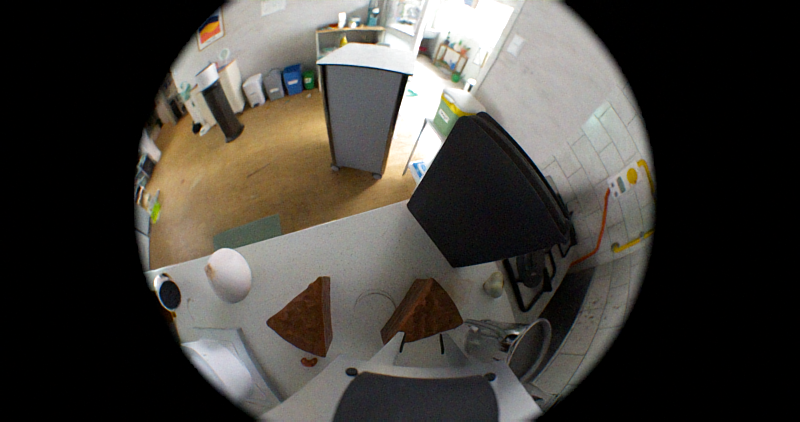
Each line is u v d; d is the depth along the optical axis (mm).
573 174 427
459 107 625
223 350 81
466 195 162
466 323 203
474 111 636
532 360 99
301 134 1396
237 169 1106
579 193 413
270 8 543
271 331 157
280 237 229
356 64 526
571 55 198
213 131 1214
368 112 765
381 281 234
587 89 222
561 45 209
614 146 195
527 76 466
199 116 967
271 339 150
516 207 116
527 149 639
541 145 557
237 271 145
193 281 130
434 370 51
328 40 1369
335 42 1438
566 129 404
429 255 265
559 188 513
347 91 657
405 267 250
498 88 652
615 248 212
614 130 172
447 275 254
